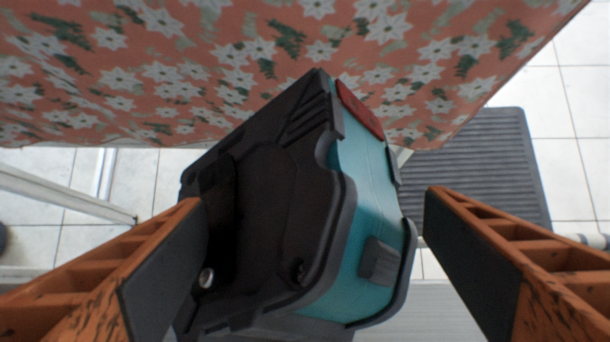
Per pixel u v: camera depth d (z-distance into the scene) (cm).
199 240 9.3
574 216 124.3
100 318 5.1
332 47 22.6
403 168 129.0
